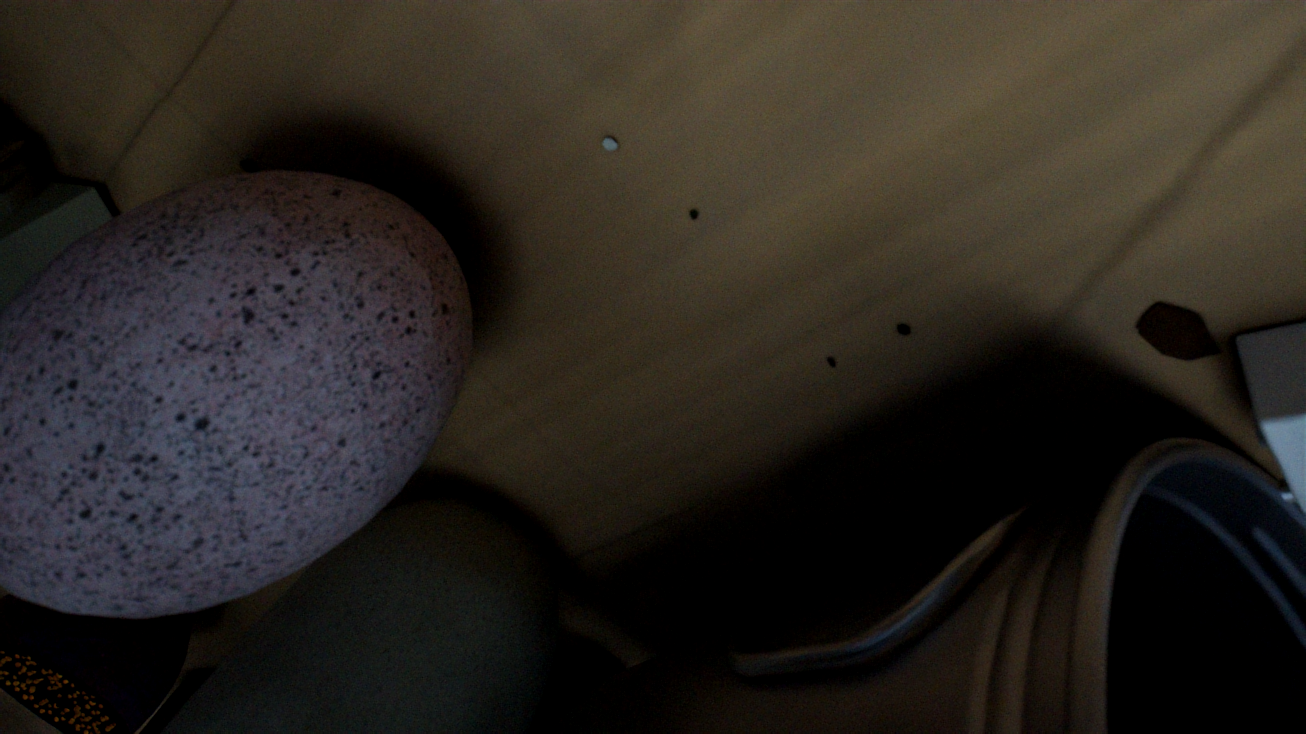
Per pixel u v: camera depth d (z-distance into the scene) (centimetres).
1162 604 13.1
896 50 10.3
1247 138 9.7
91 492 8.6
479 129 12.6
